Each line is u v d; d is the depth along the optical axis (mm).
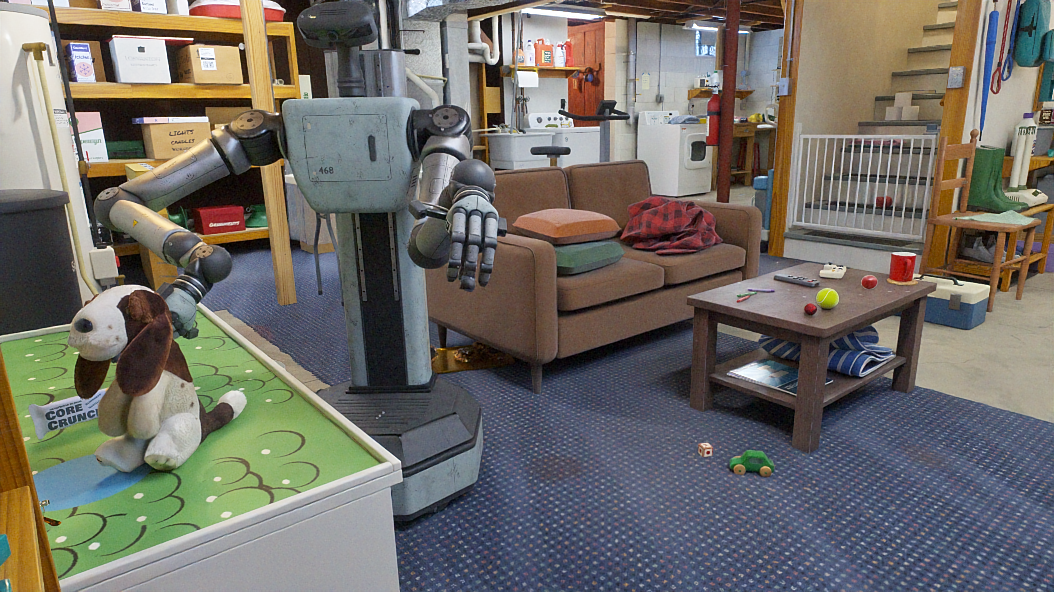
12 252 1967
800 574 1514
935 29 5497
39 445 1055
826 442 2116
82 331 852
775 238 4854
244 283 4414
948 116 3844
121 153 4941
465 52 6232
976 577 1492
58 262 2101
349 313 1882
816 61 4633
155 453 931
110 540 808
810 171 4865
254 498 891
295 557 877
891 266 2413
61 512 869
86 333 856
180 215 5118
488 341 2639
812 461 2003
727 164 4648
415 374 1926
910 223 4353
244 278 4558
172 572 780
